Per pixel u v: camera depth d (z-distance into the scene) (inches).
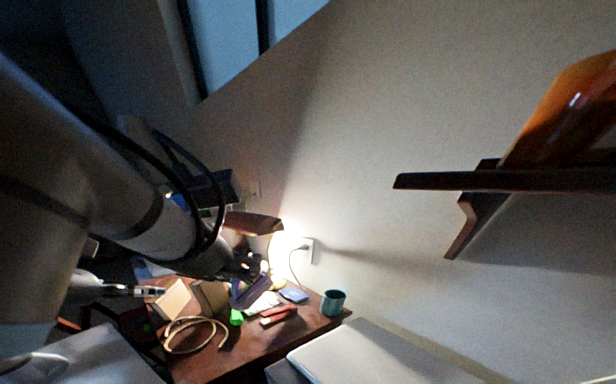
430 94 10.99
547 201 9.91
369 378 15.37
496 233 11.94
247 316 24.84
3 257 2.76
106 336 24.50
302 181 21.30
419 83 11.08
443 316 17.28
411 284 17.98
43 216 3.05
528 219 10.69
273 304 26.10
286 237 29.34
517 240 11.42
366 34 11.65
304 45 14.37
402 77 11.46
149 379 19.09
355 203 17.94
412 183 8.15
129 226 4.66
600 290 10.13
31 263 3.04
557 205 9.75
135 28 30.41
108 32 38.57
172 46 26.26
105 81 58.00
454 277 14.97
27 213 2.88
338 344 18.54
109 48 42.46
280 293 29.25
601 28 7.06
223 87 22.82
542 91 8.50
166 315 23.16
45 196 3.03
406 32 10.47
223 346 20.48
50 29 60.73
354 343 18.61
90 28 44.69
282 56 15.96
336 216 20.33
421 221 14.66
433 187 7.70
